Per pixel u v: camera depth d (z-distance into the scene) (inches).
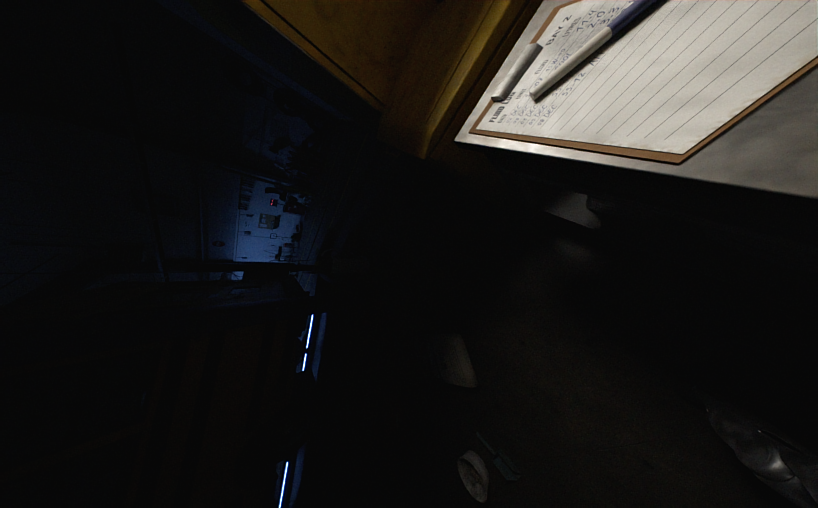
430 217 63.65
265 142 261.57
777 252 13.97
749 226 6.45
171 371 57.68
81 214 230.67
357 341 91.85
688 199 8.62
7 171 171.03
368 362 80.52
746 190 5.44
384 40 24.86
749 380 19.57
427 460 49.17
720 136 5.84
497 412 37.87
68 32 155.35
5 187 172.82
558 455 29.93
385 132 27.76
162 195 253.63
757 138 5.37
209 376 63.88
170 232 288.95
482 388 40.97
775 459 12.32
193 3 27.23
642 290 25.97
